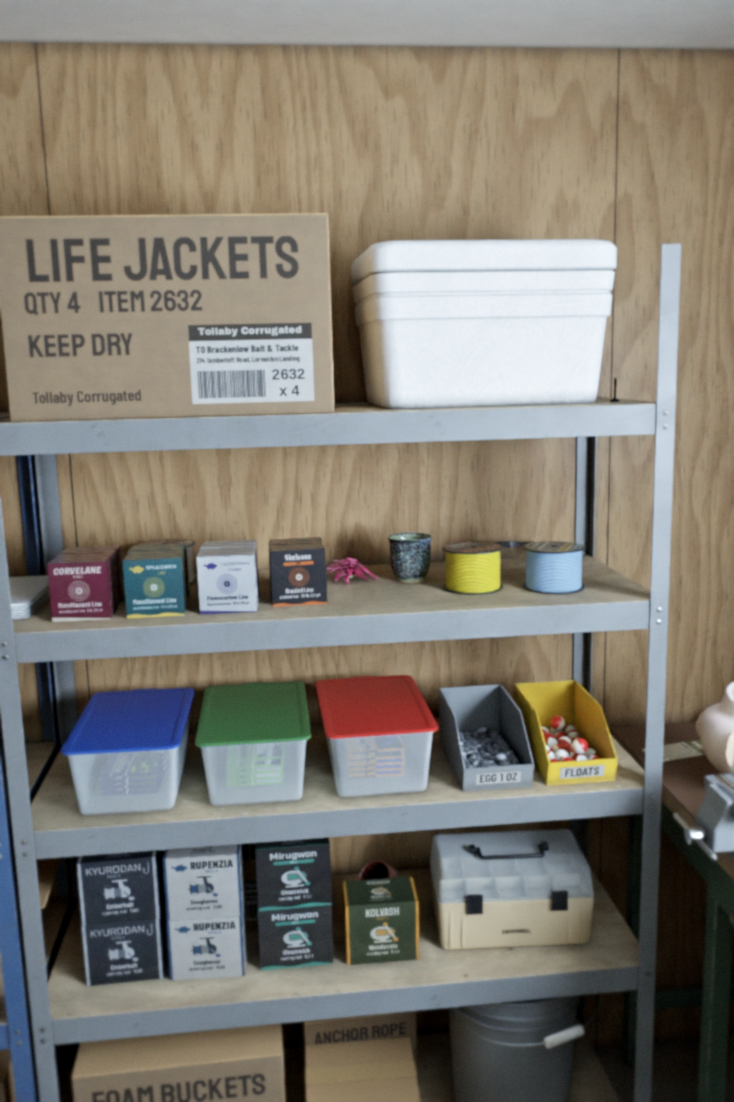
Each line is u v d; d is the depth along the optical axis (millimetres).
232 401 1671
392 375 1746
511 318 1745
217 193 2011
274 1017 1878
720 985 1923
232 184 2011
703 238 2140
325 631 1745
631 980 1951
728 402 2216
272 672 2215
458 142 2045
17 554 2103
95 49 1935
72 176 1974
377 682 2109
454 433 1704
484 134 2047
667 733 2269
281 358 1665
